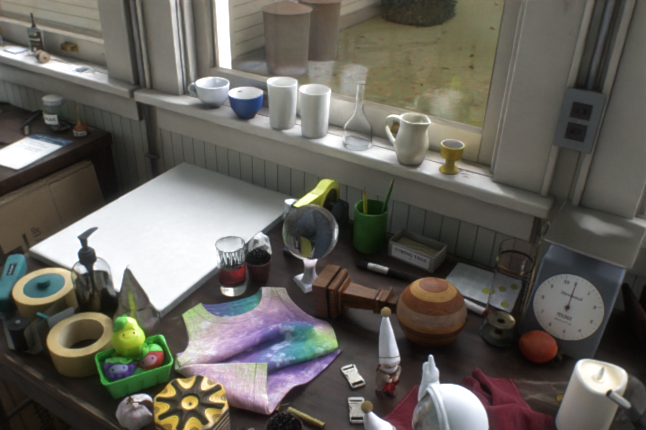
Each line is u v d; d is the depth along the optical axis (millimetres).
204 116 1539
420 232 1425
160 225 1367
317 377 1011
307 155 1480
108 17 1629
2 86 2091
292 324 1076
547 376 1026
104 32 1664
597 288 1022
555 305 1060
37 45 1871
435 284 1036
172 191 1502
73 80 1758
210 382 930
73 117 1949
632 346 1093
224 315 1135
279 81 1443
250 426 921
